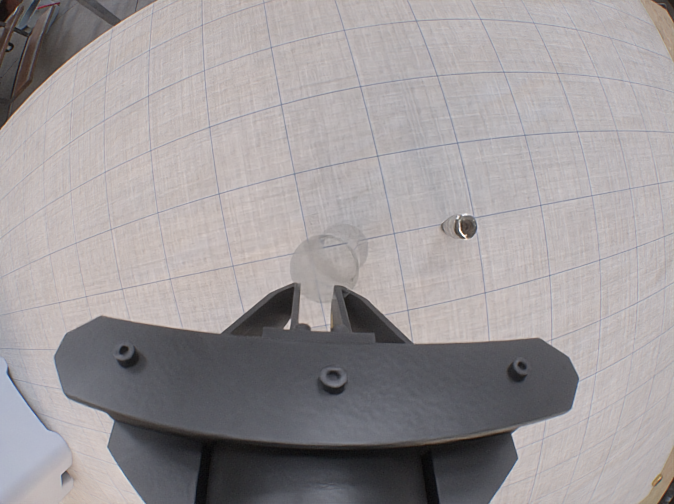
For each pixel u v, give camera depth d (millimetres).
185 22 247
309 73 241
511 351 59
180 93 253
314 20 236
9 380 305
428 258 245
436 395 50
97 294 279
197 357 52
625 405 233
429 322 249
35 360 308
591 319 234
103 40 257
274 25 240
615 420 236
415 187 242
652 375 226
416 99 235
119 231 270
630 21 187
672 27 163
